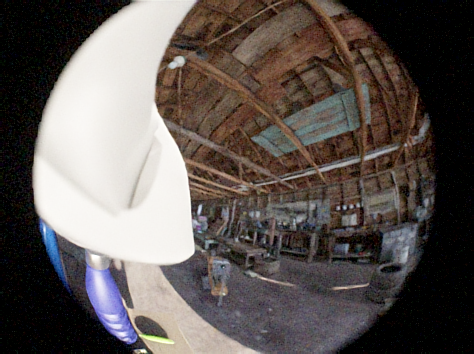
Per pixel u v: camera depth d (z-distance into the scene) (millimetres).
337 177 2697
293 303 720
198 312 562
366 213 1652
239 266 2078
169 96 2058
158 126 58
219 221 6587
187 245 57
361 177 2031
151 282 775
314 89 1793
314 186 3383
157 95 1878
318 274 1357
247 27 732
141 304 349
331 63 621
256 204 5351
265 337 263
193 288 993
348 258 1580
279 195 4498
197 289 995
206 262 2028
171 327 76
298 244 3112
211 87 1089
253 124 3416
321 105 1007
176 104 2390
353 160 1746
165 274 1101
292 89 2111
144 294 509
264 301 857
